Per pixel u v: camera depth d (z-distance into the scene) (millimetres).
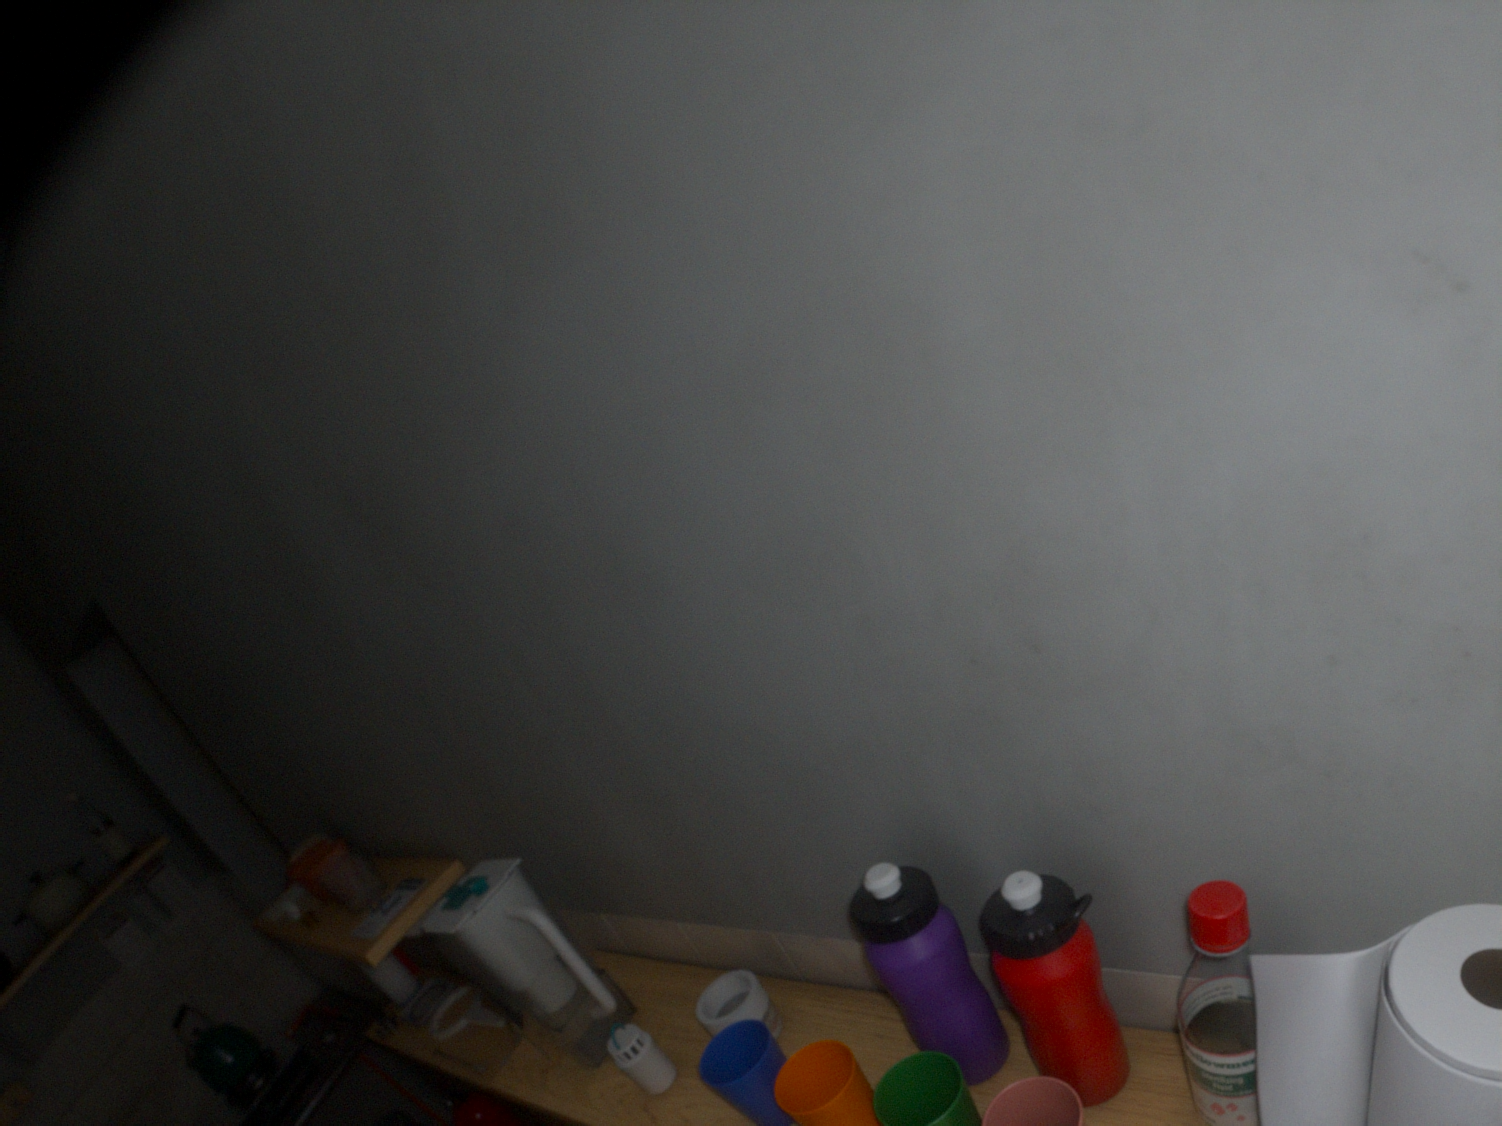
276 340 214
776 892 609
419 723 516
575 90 155
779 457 317
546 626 415
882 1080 518
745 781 511
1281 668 381
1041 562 355
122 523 308
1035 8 155
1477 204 200
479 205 188
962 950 536
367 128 134
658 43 147
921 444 310
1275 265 233
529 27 124
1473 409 265
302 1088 1205
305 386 247
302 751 590
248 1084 1108
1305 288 238
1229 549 336
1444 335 243
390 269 202
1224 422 289
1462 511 300
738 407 295
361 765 588
